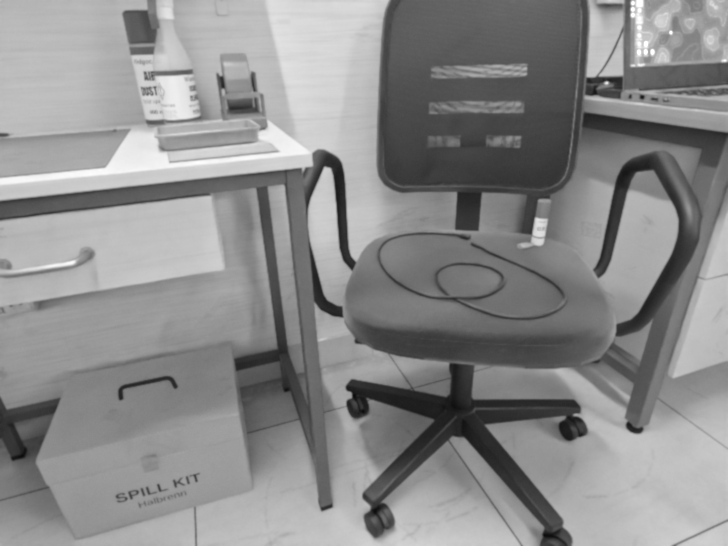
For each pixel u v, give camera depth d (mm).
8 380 1118
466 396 1025
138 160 629
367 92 1129
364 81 1116
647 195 1029
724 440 1111
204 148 695
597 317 730
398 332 724
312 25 1027
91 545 921
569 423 1110
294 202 676
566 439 1122
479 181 1101
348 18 1046
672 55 1006
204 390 991
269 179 650
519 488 896
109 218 606
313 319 770
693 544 886
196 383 1013
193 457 934
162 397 975
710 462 1055
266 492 1019
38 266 567
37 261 598
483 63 1023
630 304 1124
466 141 1088
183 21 943
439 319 735
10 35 861
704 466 1046
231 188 637
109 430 893
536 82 987
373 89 1131
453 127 1073
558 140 1005
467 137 1059
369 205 1255
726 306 1010
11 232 574
